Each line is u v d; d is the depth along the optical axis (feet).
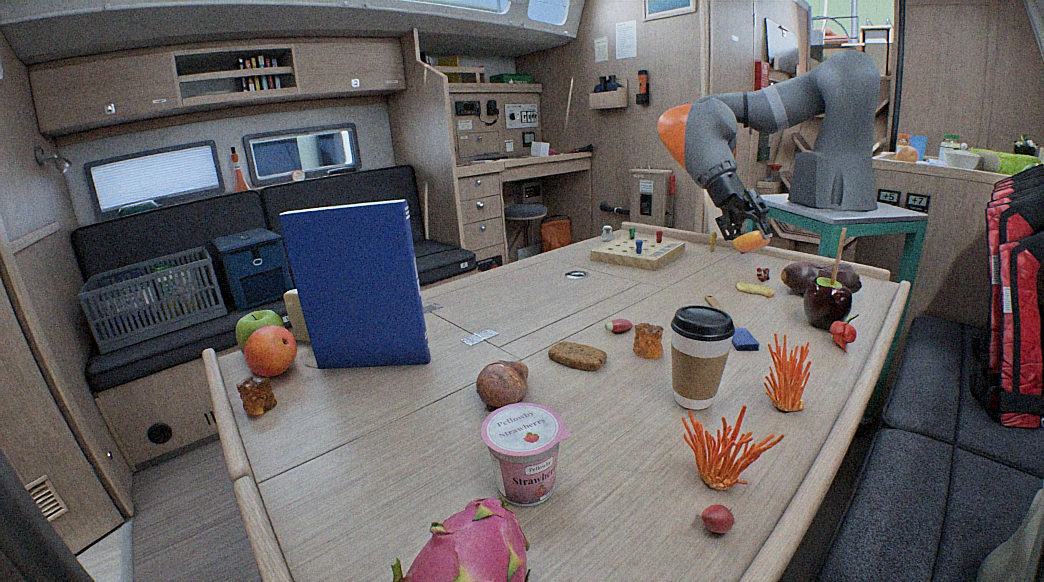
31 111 3.890
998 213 2.389
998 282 2.355
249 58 6.181
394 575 0.783
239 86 6.573
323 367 1.957
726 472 1.157
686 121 2.886
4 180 2.931
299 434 1.510
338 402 1.697
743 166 8.619
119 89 4.657
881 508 1.838
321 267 1.769
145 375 4.414
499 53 9.496
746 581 0.822
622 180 8.910
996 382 2.274
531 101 9.809
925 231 3.646
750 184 9.117
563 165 8.877
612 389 1.660
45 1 3.113
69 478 3.230
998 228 2.379
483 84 8.767
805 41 9.881
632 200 8.548
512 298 2.629
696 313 1.445
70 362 3.688
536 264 3.242
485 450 1.390
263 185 7.054
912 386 2.720
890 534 1.680
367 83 6.890
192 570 3.288
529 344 2.058
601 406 1.565
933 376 2.763
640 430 1.422
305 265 1.766
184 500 4.099
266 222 6.503
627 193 8.915
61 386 3.186
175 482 4.353
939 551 1.511
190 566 3.326
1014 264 2.237
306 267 1.769
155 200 5.921
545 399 1.633
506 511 0.935
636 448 1.342
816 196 3.546
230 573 3.296
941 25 6.368
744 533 0.997
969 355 2.933
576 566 0.973
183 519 3.848
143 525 3.726
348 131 7.773
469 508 0.926
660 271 2.905
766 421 1.391
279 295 5.495
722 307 2.288
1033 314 2.126
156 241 5.488
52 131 4.322
